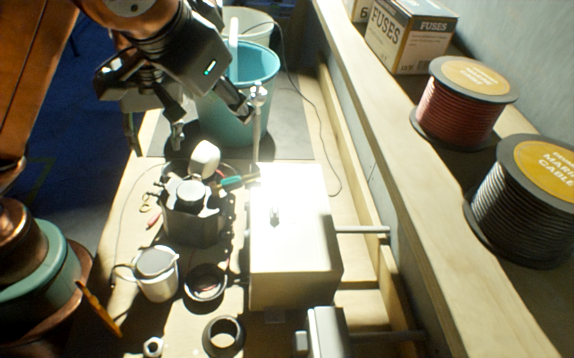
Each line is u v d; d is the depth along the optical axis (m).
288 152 0.993
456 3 0.484
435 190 0.266
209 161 0.804
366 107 0.343
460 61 0.313
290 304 0.636
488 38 0.420
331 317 0.545
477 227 0.239
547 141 0.233
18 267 0.900
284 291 0.597
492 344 0.183
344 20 0.512
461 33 0.475
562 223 0.196
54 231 1.048
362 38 0.469
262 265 0.556
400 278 0.664
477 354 0.179
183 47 0.311
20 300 0.912
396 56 0.383
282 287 0.586
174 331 0.615
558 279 0.217
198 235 0.702
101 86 0.328
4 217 0.864
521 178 0.201
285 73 1.331
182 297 0.661
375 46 0.428
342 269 0.565
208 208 0.670
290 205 0.653
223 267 0.714
